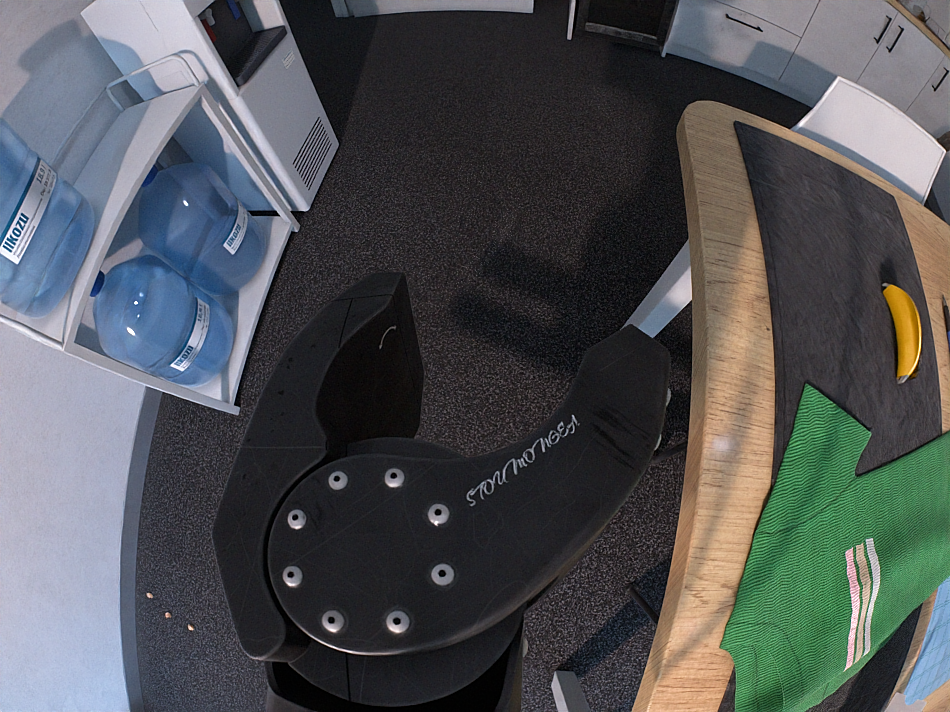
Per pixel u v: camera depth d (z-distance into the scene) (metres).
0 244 0.292
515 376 1.035
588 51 1.435
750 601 0.213
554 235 1.149
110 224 0.511
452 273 1.127
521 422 1.001
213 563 0.913
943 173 1.008
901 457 0.229
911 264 0.285
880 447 0.235
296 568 0.067
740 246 0.299
